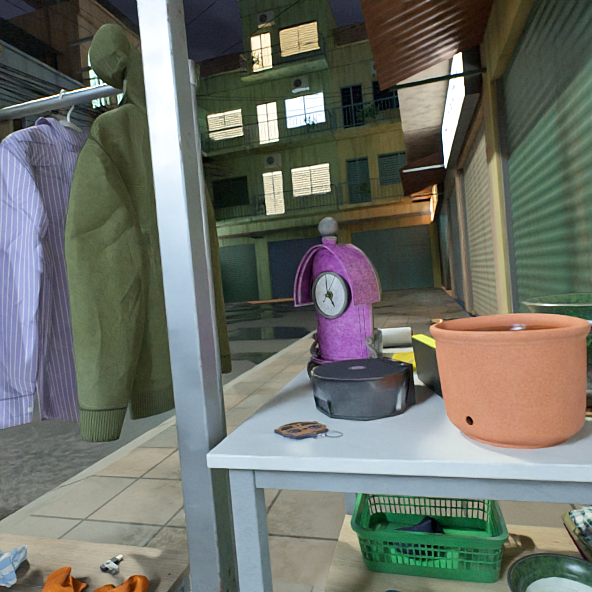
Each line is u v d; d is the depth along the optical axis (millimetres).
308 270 912
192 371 634
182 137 630
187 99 653
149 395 989
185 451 643
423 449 529
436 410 666
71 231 845
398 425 616
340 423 646
